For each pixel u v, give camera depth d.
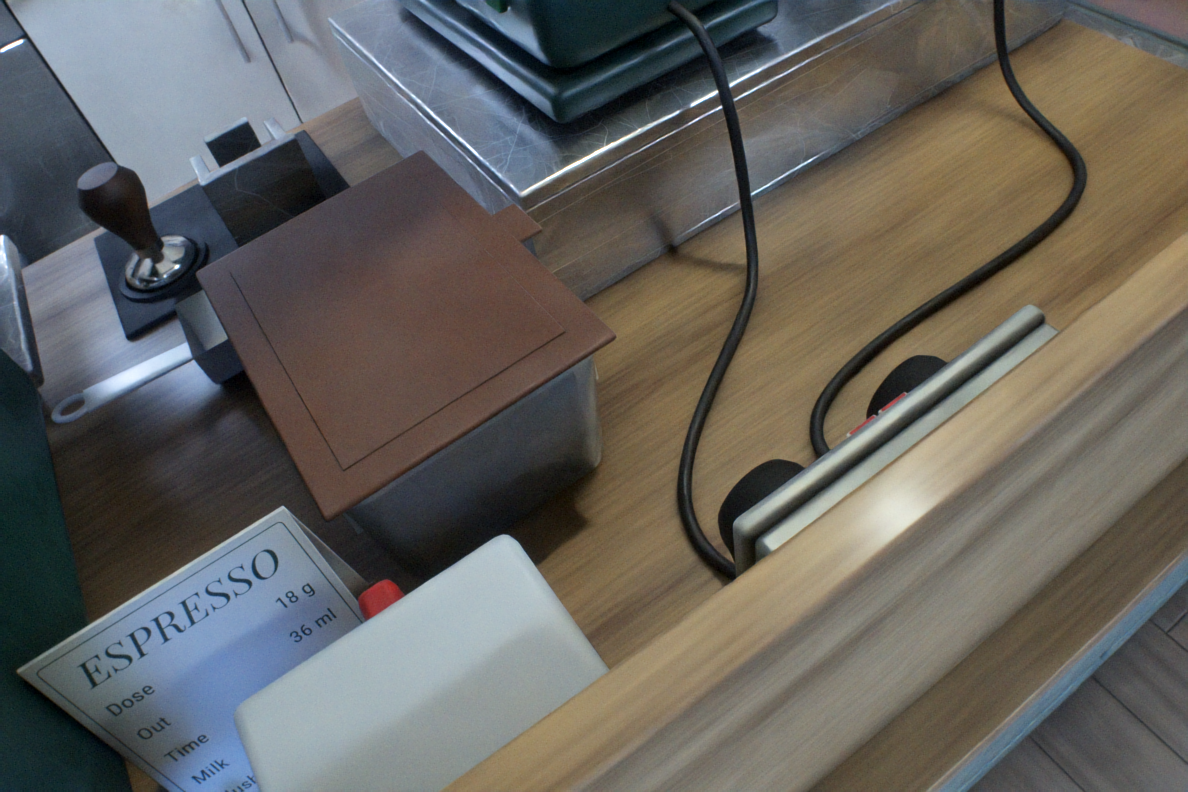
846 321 0.499
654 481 0.450
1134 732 1.142
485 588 0.241
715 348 0.501
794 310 0.510
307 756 0.217
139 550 0.471
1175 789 1.088
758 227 0.561
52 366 0.586
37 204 1.541
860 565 0.191
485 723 0.216
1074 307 0.479
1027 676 0.356
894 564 0.201
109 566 0.467
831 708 0.262
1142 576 0.375
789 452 0.448
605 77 0.476
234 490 0.488
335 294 0.423
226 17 1.505
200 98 1.603
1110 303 0.227
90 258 0.664
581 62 0.464
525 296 0.400
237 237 0.617
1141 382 0.243
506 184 0.471
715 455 0.454
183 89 1.574
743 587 0.192
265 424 0.518
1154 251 0.497
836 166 0.589
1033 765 1.139
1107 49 0.634
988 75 0.633
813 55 0.524
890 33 0.553
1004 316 0.483
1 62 1.370
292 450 0.364
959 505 0.203
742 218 0.517
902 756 0.344
